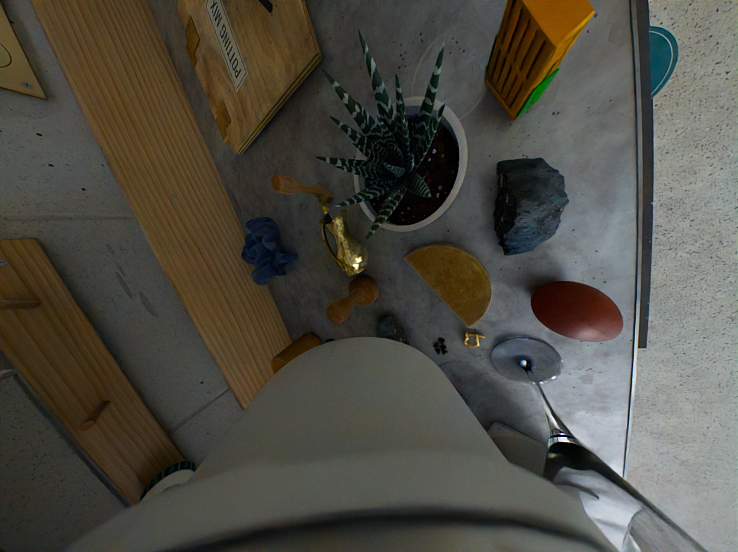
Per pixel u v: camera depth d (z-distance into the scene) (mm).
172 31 321
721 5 450
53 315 203
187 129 356
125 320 262
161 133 319
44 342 195
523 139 161
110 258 259
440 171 131
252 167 338
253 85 256
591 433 214
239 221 417
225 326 357
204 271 343
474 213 199
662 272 682
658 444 858
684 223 618
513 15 99
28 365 184
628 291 160
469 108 172
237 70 260
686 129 553
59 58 231
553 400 223
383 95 88
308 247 338
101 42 267
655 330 743
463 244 214
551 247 177
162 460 255
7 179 198
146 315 281
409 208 152
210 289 346
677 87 535
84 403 210
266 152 310
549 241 176
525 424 251
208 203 368
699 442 778
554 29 89
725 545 839
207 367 337
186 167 345
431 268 212
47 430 194
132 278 275
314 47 202
